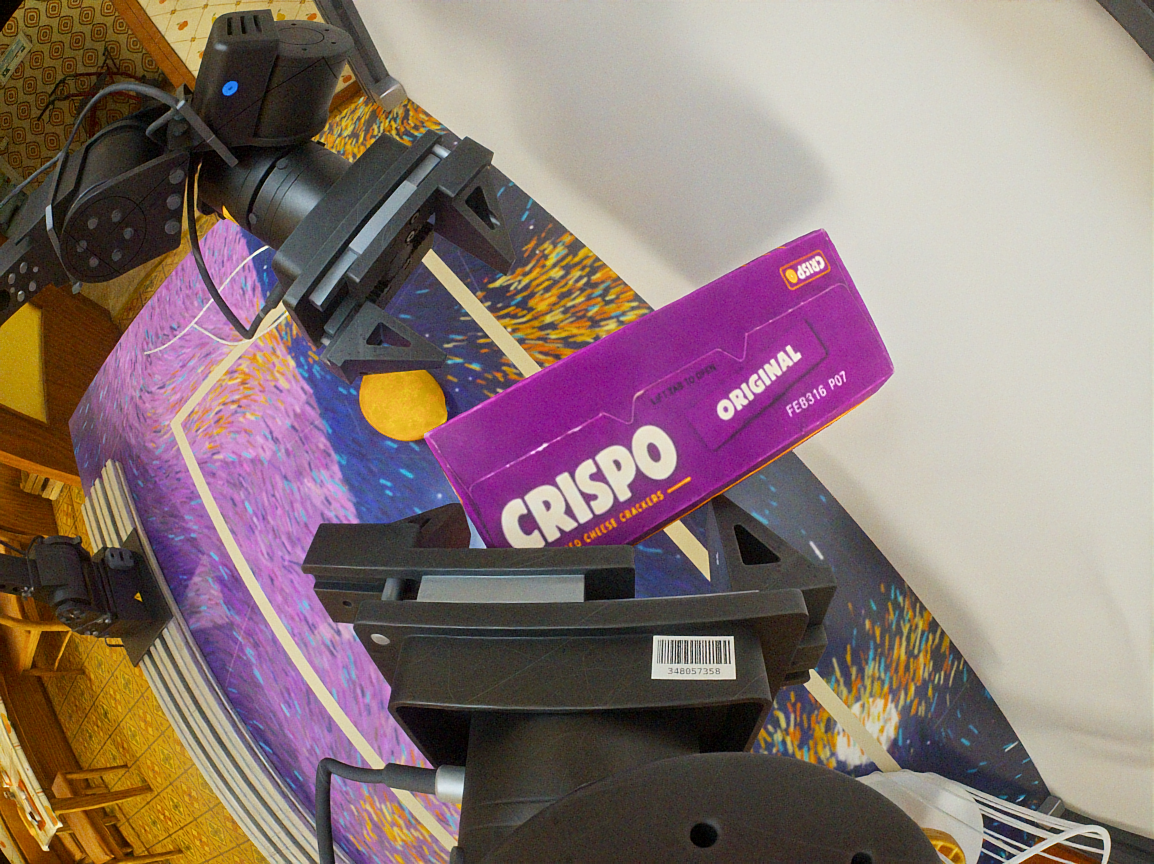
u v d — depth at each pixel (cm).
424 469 56.3
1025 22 7.7
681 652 11.4
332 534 14.3
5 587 26.7
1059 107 9.3
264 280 64.0
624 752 10.1
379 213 21.8
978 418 25.0
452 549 13.7
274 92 17.4
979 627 39.5
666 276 48.7
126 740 121.9
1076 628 24.7
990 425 24.4
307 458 57.8
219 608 55.0
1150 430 13.0
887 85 15.6
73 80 125.3
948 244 19.3
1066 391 17.6
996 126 12.6
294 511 56.6
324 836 10.5
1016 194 14.0
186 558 56.7
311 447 58.0
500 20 33.4
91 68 133.4
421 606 12.3
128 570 50.8
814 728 47.2
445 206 23.7
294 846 45.0
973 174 15.3
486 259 26.8
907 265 22.6
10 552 100.2
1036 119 10.7
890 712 46.5
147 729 122.7
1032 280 16.0
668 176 35.1
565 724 10.5
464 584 13.1
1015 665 36.3
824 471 49.8
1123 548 17.5
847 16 14.2
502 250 25.4
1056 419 19.1
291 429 58.8
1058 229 13.1
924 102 14.8
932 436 30.3
